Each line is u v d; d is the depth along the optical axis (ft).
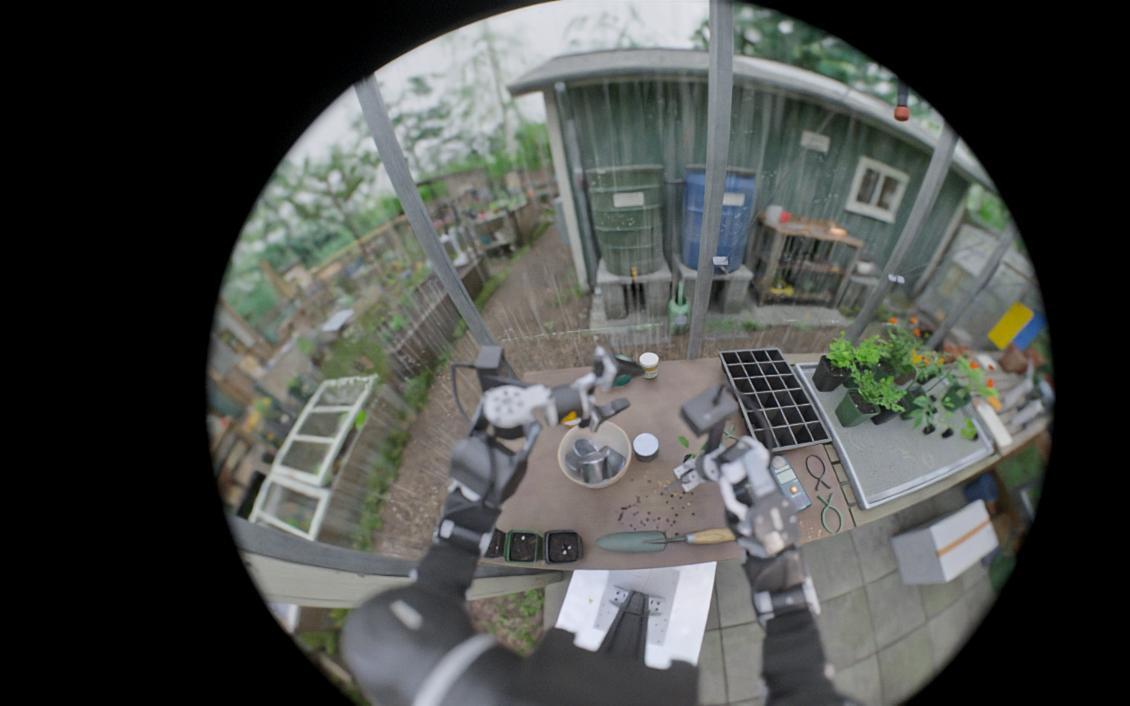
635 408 2.271
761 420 0.912
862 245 5.404
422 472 4.627
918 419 1.599
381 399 4.813
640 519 1.654
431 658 0.276
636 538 1.537
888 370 1.970
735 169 4.060
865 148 3.978
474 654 0.331
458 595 0.560
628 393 2.389
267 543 0.340
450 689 0.233
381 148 0.783
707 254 1.721
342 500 3.319
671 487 1.307
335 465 3.989
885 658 1.735
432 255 1.514
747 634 2.606
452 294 1.830
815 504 1.570
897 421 1.878
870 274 6.700
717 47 0.583
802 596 0.710
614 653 0.635
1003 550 1.641
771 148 4.712
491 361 1.022
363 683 0.168
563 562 1.333
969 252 3.394
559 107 3.934
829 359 2.137
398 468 4.683
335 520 3.023
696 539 1.443
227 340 7.444
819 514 1.517
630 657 0.625
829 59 6.899
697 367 2.549
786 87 2.768
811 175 5.154
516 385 1.066
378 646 0.233
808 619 0.617
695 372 2.506
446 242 14.144
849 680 1.711
